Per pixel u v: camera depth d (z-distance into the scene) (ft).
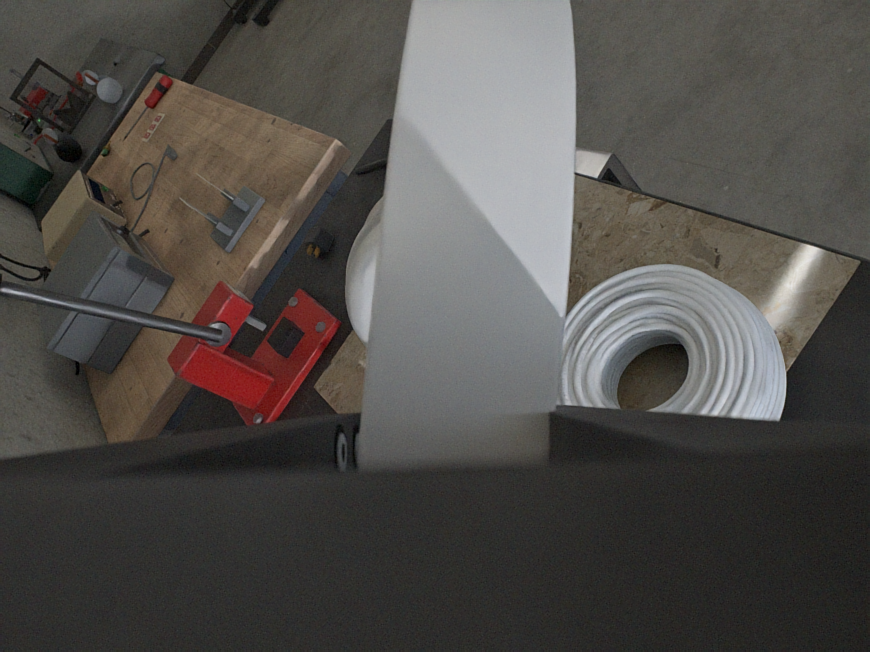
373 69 9.935
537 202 0.295
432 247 0.291
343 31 11.296
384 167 3.047
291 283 3.131
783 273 1.627
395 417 0.292
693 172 5.421
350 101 9.960
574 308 1.744
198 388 3.749
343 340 2.677
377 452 0.295
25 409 3.503
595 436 0.188
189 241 4.157
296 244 3.735
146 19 14.683
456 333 0.288
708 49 5.883
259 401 2.792
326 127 10.096
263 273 3.558
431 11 0.339
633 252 1.946
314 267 3.061
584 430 0.205
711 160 5.357
